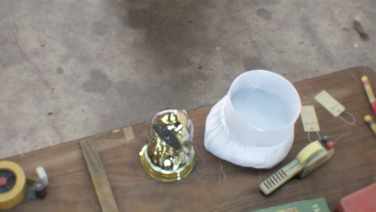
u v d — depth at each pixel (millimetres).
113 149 1592
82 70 2642
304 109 1714
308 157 1496
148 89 2613
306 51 2810
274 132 1424
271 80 1544
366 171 1617
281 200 1548
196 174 1570
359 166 1624
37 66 2635
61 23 2785
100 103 2552
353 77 1797
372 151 1655
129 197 1518
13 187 1455
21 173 1472
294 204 1511
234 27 2858
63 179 1531
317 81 1778
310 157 1509
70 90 2577
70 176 1538
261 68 2730
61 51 2693
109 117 2516
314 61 2779
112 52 2713
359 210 1474
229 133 1487
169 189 1539
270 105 1651
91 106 2539
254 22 2887
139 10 2871
